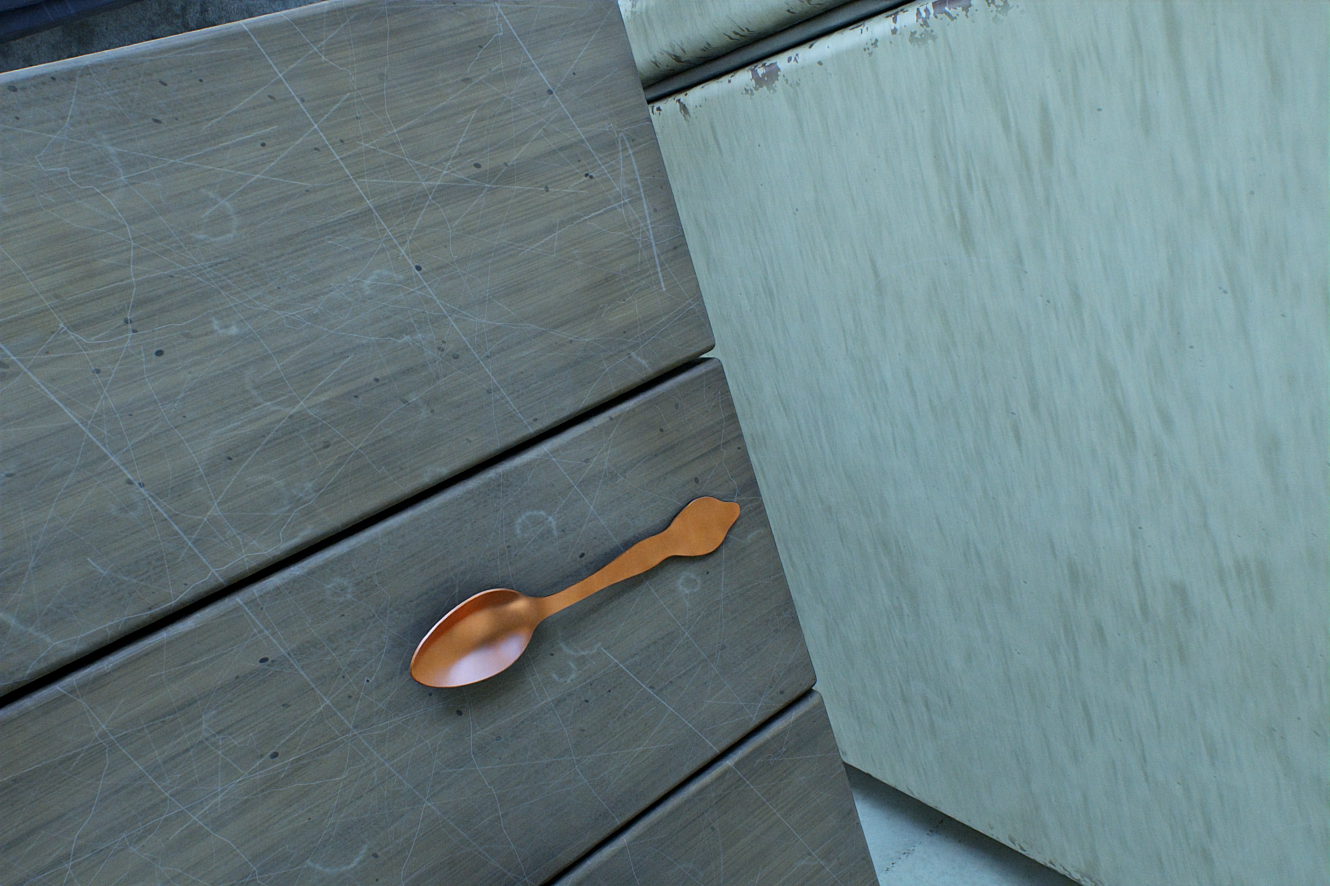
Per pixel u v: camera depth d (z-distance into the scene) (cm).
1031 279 49.3
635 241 29.0
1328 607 44.1
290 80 23.9
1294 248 39.3
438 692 27.1
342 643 25.6
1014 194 48.1
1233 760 51.4
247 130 23.5
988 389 54.2
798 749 33.9
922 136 51.1
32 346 21.7
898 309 57.1
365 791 26.3
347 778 26.0
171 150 22.8
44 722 22.5
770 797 33.4
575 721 29.3
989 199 49.4
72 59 21.8
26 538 22.0
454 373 26.5
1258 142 38.9
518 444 27.8
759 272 65.8
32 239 21.6
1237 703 49.8
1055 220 47.0
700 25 61.1
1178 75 40.2
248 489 24.2
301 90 24.1
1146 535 50.0
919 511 62.6
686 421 30.5
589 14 27.7
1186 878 57.3
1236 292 41.7
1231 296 41.9
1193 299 43.3
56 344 22.0
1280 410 42.2
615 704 30.0
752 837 33.1
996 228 49.7
